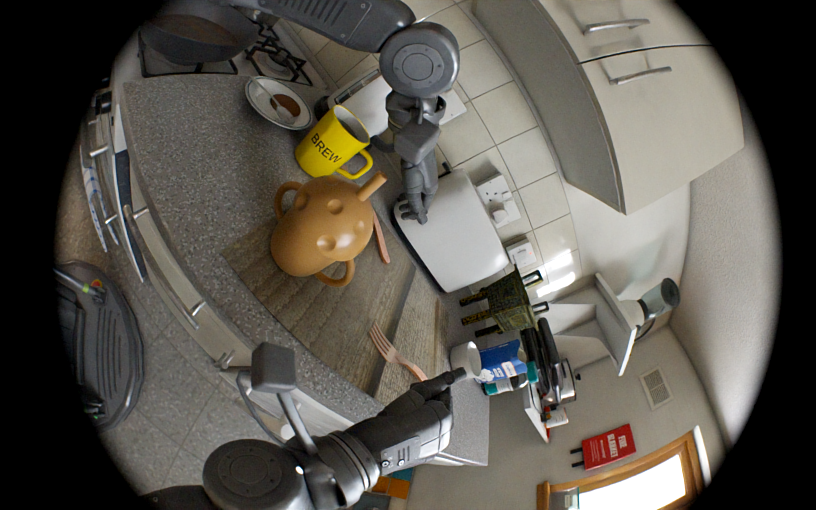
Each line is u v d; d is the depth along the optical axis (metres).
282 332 0.173
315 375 0.182
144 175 0.071
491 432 1.019
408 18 0.093
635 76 0.121
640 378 0.648
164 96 0.072
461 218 0.416
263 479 0.055
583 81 0.197
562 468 0.588
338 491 0.084
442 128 0.526
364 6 0.076
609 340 0.631
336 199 0.146
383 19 0.088
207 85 0.128
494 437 0.979
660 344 0.670
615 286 0.673
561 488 0.528
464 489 0.760
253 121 0.204
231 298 0.139
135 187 0.116
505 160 0.541
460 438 0.342
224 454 0.058
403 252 0.449
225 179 0.158
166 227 0.094
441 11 0.317
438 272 0.495
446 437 0.162
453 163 0.577
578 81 0.207
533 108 0.442
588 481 0.466
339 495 0.084
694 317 0.435
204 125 0.133
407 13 0.091
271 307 0.170
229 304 0.135
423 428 0.150
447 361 0.431
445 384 0.200
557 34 0.161
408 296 0.398
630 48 0.109
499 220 0.582
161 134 0.082
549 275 0.710
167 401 0.295
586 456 0.543
